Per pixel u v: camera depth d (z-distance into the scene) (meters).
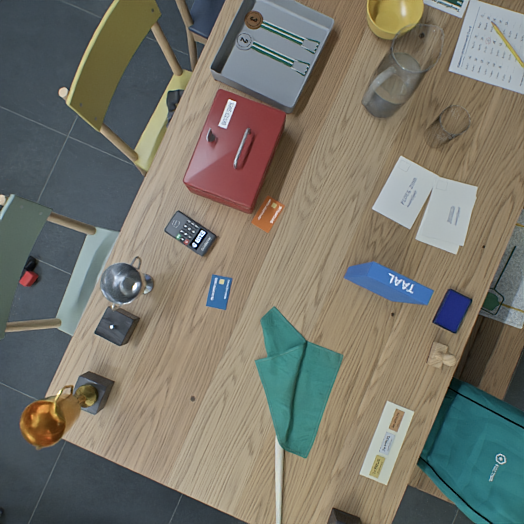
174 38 1.688
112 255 0.898
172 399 0.885
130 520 1.607
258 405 0.884
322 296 0.893
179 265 0.897
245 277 0.895
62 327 1.186
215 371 0.887
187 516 1.607
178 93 1.159
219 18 0.920
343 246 0.897
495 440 0.817
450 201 0.896
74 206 1.660
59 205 1.660
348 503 0.874
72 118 1.675
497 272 1.189
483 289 0.892
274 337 0.880
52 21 1.692
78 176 1.665
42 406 0.718
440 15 0.918
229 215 0.901
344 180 0.904
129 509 1.609
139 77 1.681
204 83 0.914
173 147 0.908
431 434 0.989
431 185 0.900
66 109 1.677
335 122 0.909
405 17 0.901
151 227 0.901
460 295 0.881
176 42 1.687
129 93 1.679
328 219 0.900
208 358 0.888
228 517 1.606
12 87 1.681
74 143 1.671
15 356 1.635
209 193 0.829
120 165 1.666
